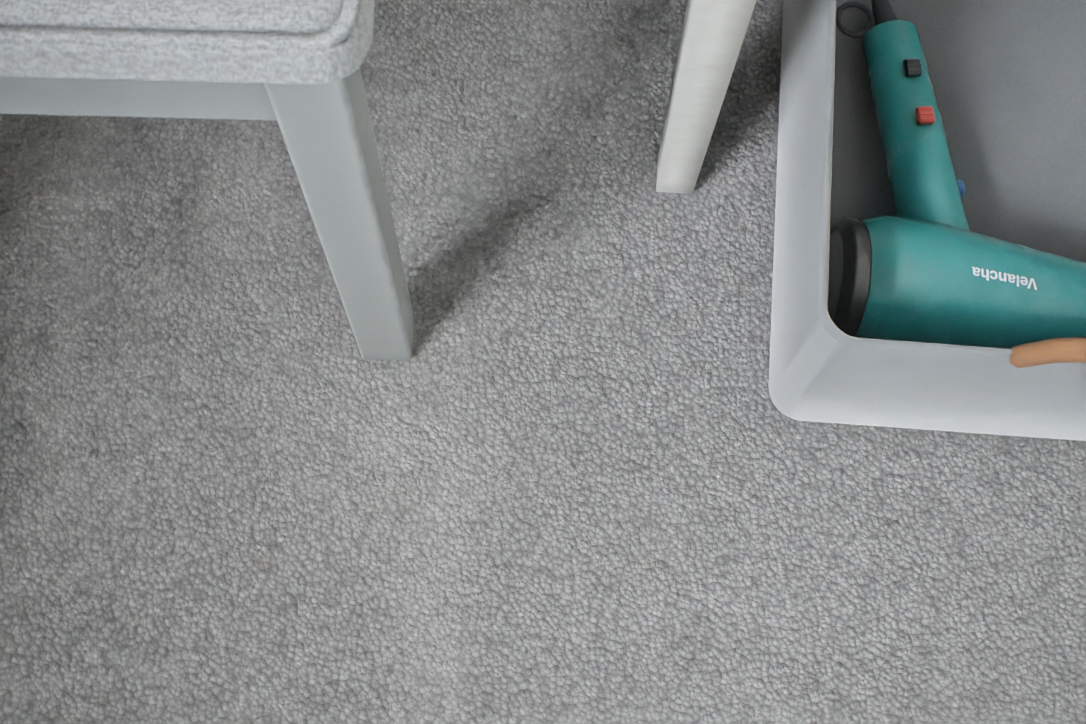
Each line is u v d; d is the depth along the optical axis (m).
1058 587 0.946
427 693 0.920
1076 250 0.992
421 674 0.922
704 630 0.933
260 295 0.974
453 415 0.960
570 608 0.934
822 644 0.933
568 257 0.986
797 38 0.949
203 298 0.973
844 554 0.947
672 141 0.919
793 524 0.950
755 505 0.952
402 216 0.989
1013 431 0.950
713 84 0.840
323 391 0.961
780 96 1.006
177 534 0.937
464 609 0.932
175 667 0.919
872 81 0.987
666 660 0.928
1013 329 0.907
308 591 0.932
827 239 0.814
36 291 0.970
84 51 0.540
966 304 0.897
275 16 0.540
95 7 0.538
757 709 0.923
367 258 0.781
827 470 0.958
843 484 0.957
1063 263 0.925
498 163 0.999
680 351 0.974
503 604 0.933
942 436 0.966
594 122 1.008
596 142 1.005
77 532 0.936
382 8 1.022
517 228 0.989
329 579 0.934
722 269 0.987
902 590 0.942
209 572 0.933
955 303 0.895
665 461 0.957
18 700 0.912
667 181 0.980
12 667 0.916
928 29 1.025
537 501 0.949
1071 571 0.948
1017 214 0.996
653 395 0.966
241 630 0.925
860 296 0.894
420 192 0.993
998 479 0.960
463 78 1.012
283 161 0.995
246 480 0.946
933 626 0.938
